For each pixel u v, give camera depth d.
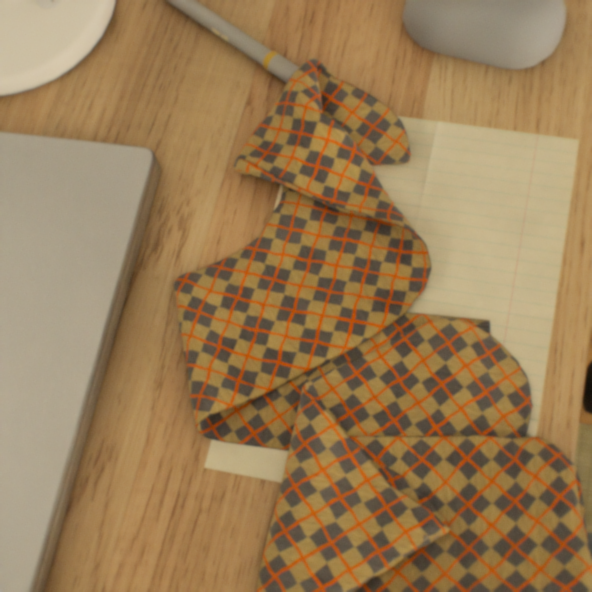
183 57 0.709
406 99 0.676
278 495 0.567
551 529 0.539
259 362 0.606
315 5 0.716
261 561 0.564
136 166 0.655
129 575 0.568
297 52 0.701
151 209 0.662
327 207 0.646
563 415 0.580
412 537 0.546
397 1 0.710
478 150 0.655
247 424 0.594
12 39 0.709
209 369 0.598
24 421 0.592
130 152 0.660
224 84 0.696
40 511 0.569
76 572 0.572
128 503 0.585
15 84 0.700
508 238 0.628
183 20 0.722
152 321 0.630
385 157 0.650
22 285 0.628
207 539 0.572
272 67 0.685
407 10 0.685
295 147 0.644
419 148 0.660
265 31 0.711
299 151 0.642
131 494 0.587
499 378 0.587
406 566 0.553
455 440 0.572
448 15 0.664
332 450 0.569
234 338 0.613
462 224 0.635
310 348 0.607
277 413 0.595
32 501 0.572
